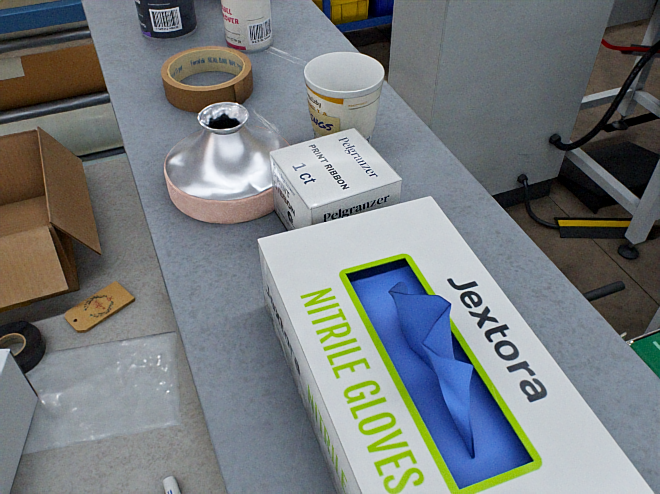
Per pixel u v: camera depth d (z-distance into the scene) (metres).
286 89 0.658
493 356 0.337
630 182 2.387
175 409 0.793
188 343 0.424
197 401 0.801
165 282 0.465
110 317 0.900
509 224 0.508
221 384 0.401
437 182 0.547
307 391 0.361
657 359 1.365
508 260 0.479
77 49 1.226
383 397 0.319
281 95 0.650
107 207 1.071
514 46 1.894
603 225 2.322
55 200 0.890
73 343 0.867
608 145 2.725
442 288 0.371
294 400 0.393
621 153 2.605
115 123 1.603
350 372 0.329
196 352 0.419
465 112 1.998
